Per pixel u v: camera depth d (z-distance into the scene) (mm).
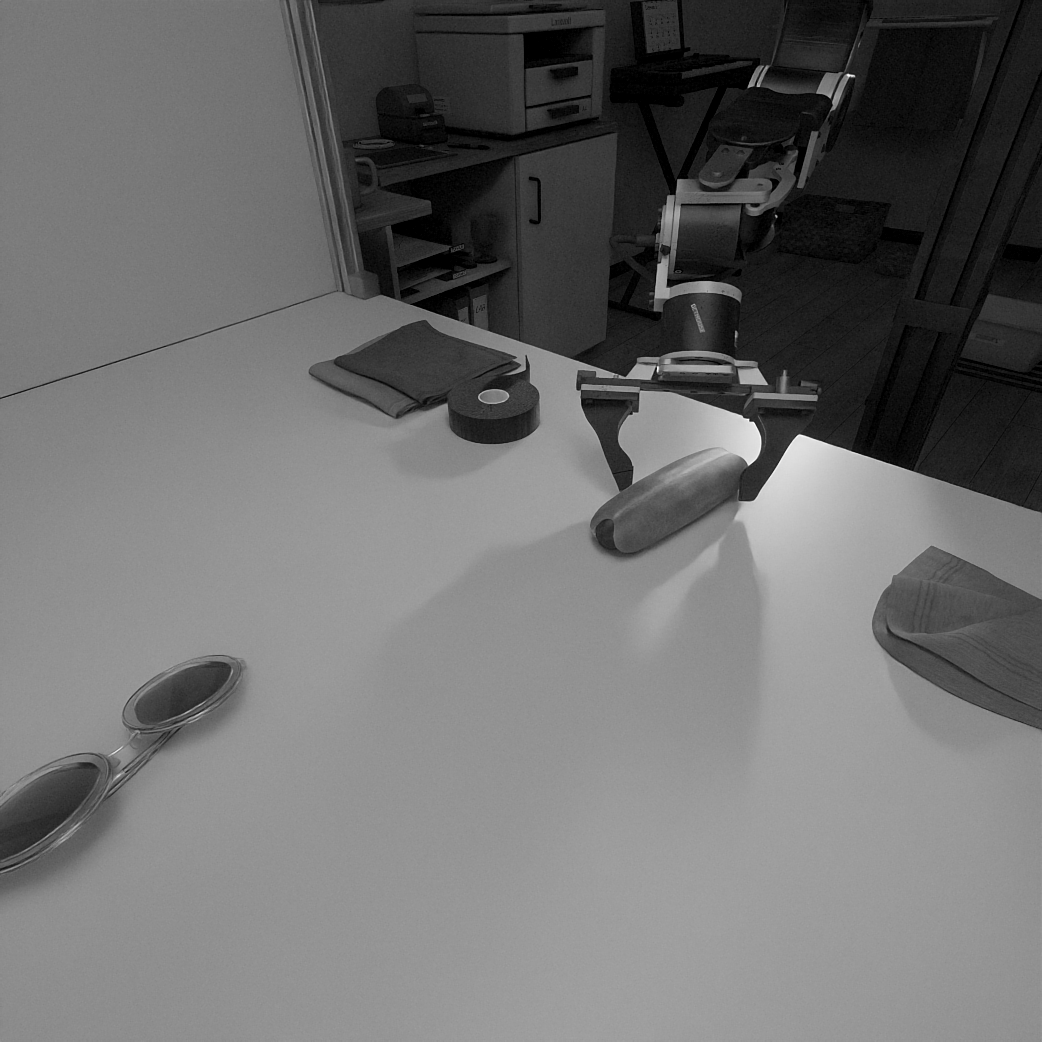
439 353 716
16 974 278
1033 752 345
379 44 1913
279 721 369
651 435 598
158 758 353
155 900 298
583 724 362
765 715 364
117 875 307
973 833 313
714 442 586
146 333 758
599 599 437
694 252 491
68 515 523
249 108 748
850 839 311
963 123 577
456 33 1818
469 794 332
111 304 721
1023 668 374
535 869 303
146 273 735
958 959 274
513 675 389
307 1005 266
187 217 743
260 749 355
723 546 476
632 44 2680
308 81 757
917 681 380
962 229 611
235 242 791
